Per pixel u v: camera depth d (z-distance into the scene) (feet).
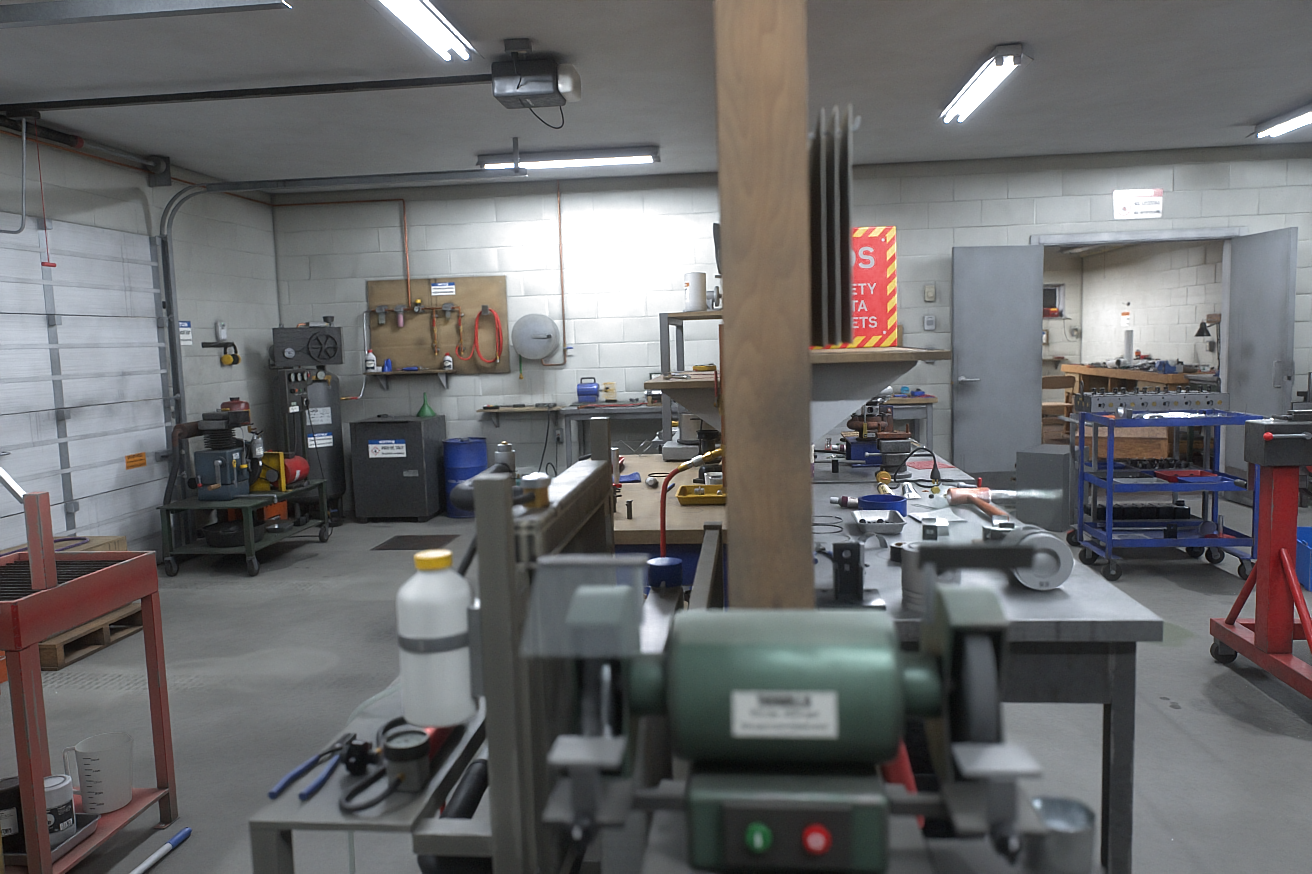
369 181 20.206
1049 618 5.223
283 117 17.453
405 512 24.475
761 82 3.465
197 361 22.353
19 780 7.463
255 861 4.249
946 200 24.138
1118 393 18.908
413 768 4.441
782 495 3.615
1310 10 13.224
